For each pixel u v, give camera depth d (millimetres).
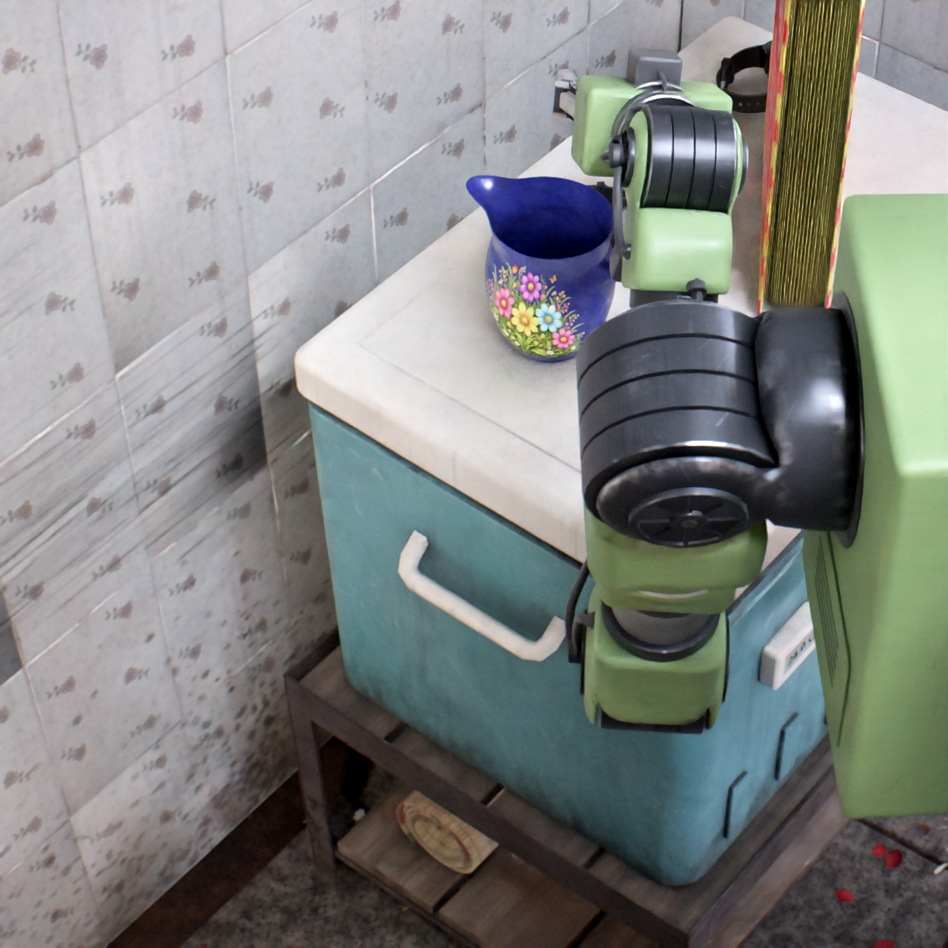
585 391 1081
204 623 1964
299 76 1772
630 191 1391
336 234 1909
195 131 1683
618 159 1390
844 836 2226
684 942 1778
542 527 1624
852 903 2161
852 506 1080
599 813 1809
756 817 1887
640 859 1812
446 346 1720
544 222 1730
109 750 1902
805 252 1739
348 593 1854
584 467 1062
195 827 2085
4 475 1633
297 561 2064
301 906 2091
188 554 1898
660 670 1267
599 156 1479
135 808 1976
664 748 1693
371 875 2074
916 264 1066
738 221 1868
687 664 1265
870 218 1090
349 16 1798
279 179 1804
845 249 1096
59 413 1666
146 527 1828
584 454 1065
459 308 1755
